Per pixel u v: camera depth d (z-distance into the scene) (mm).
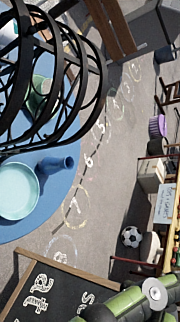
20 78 240
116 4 948
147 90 3230
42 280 1168
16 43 415
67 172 754
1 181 558
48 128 703
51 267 1207
